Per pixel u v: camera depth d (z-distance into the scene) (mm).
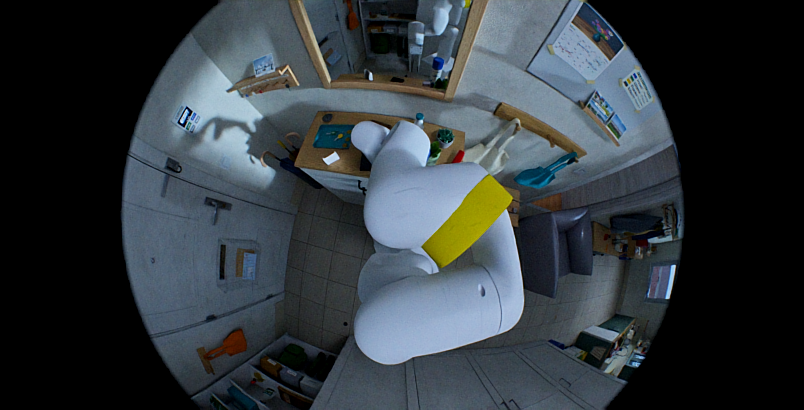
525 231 1314
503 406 531
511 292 125
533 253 1201
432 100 660
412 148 274
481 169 158
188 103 221
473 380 934
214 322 520
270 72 446
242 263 912
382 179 164
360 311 141
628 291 1244
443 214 147
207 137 459
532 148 751
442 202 146
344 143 775
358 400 642
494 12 188
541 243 1102
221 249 745
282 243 1485
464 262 1641
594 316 1484
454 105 657
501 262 138
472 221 142
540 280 1086
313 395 794
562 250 1172
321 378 1055
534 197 1370
